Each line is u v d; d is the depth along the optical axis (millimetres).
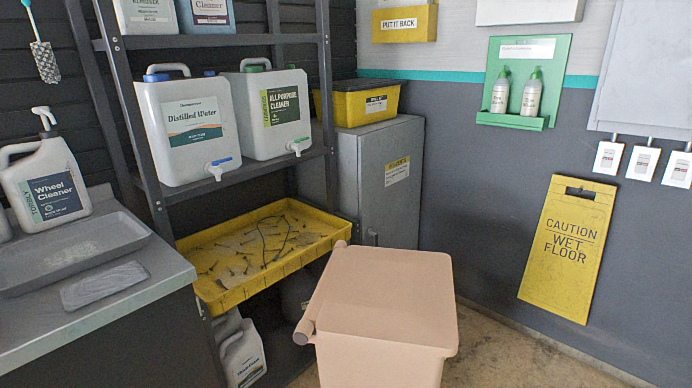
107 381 753
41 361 650
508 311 1752
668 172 1122
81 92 1065
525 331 1718
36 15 946
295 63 1620
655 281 1279
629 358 1424
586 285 1392
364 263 1165
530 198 1503
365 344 894
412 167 1741
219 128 1117
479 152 1597
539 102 1355
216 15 1089
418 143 1725
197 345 902
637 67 1047
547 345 1659
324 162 1586
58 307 679
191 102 1032
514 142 1476
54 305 684
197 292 1093
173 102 995
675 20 959
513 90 1406
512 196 1555
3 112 957
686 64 972
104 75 1108
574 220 1353
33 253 864
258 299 1823
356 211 1541
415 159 1742
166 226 1026
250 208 1641
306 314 965
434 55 1598
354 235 1509
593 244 1331
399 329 900
